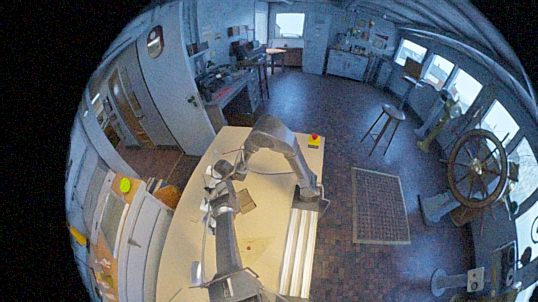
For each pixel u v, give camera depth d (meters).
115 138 1.536
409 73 2.111
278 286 0.499
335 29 2.577
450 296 1.030
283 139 0.355
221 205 0.301
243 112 2.071
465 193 1.028
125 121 1.005
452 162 1.104
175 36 0.348
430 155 2.327
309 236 0.598
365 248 1.358
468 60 0.896
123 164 0.638
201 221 0.564
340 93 3.029
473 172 0.807
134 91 0.638
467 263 1.259
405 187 1.814
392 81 3.459
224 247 0.219
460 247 1.401
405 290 1.136
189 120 1.147
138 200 0.391
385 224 1.510
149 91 0.723
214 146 0.818
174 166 1.572
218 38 1.312
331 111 2.518
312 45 2.833
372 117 2.627
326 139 2.083
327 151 1.958
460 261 1.286
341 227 1.449
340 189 1.675
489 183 0.673
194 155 1.691
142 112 0.980
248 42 1.920
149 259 0.438
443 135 2.314
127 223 0.308
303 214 0.646
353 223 1.480
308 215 0.666
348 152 1.999
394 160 2.056
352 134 2.226
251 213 0.638
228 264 0.191
